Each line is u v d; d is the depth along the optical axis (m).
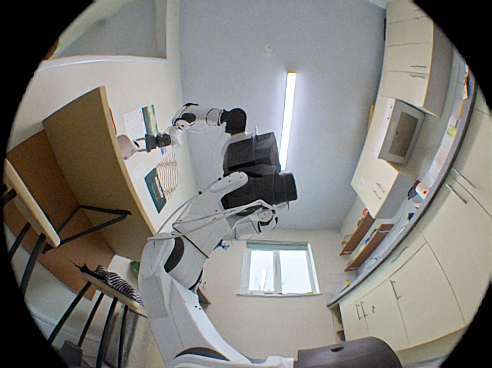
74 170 0.419
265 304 1.819
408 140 1.119
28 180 0.239
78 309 0.421
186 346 0.210
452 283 0.355
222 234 0.559
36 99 0.194
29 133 0.212
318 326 1.546
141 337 0.609
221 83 1.507
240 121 0.738
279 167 0.861
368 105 1.497
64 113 0.272
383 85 1.152
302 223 2.781
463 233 0.360
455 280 0.342
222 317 1.657
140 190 1.126
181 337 0.225
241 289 2.079
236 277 2.119
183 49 1.235
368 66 1.203
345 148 1.888
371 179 1.573
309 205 2.518
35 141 0.248
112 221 0.487
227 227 0.580
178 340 0.220
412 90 0.793
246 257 2.511
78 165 0.405
